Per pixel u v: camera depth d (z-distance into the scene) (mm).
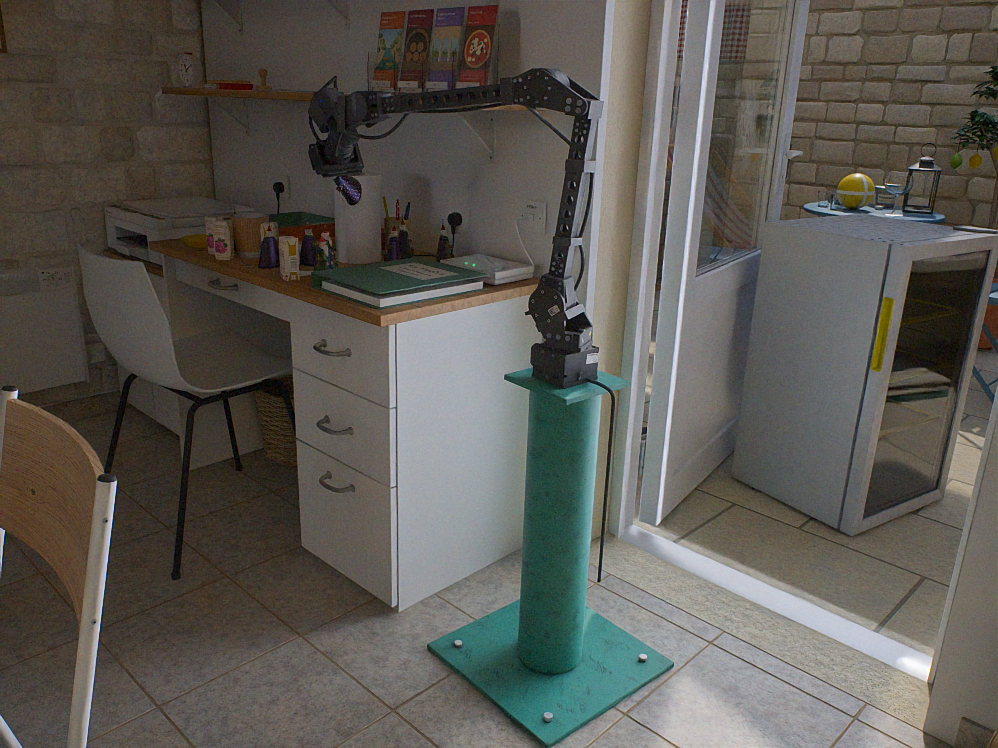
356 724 1634
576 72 1921
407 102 1612
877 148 4741
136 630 1894
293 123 2766
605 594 2086
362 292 1815
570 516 1656
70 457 968
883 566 2251
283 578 2111
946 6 4365
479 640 1876
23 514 1059
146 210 2777
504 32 2047
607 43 1862
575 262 2041
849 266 2247
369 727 1627
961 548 1694
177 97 3047
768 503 2584
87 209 2922
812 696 1752
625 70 1931
